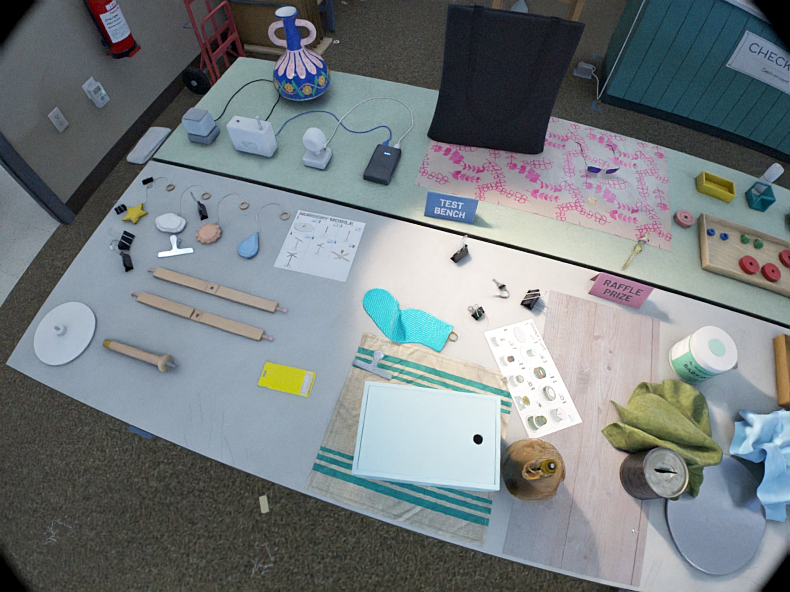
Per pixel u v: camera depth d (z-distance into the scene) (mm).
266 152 1236
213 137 1284
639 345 979
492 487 722
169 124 2411
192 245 1102
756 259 1103
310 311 1014
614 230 1142
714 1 1751
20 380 1650
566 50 978
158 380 926
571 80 2658
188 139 1299
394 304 1021
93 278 1052
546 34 947
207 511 1445
